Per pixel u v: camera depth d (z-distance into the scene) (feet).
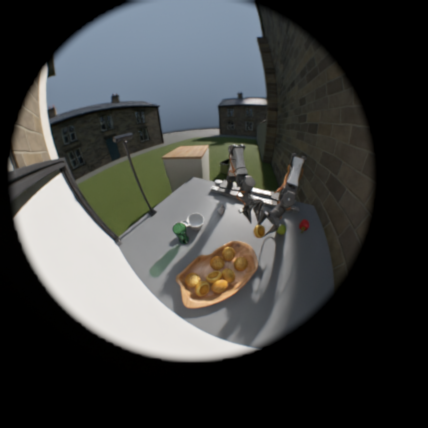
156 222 2.132
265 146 9.316
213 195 2.851
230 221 1.961
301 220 1.359
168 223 2.098
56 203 0.359
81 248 0.406
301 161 1.049
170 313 0.479
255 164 9.969
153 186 8.033
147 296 0.616
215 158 12.837
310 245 0.787
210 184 3.393
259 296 0.544
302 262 0.640
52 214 0.251
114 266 0.710
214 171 9.385
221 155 13.843
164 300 0.691
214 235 1.723
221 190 2.780
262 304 0.414
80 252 0.357
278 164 6.739
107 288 0.297
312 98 1.326
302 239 0.994
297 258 0.758
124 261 1.116
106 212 5.260
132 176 10.512
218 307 0.568
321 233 0.799
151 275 1.048
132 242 1.608
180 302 0.679
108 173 13.034
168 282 0.967
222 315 0.445
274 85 5.338
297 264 0.670
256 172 8.300
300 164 1.056
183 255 1.411
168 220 2.179
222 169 8.657
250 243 1.401
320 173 1.567
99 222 1.231
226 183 3.070
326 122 1.010
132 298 0.404
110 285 0.359
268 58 3.756
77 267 0.211
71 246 0.297
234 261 1.135
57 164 0.478
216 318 0.417
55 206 0.329
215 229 1.846
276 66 3.489
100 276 0.356
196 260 1.209
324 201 1.204
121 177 10.690
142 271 1.090
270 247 1.192
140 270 1.100
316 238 0.805
